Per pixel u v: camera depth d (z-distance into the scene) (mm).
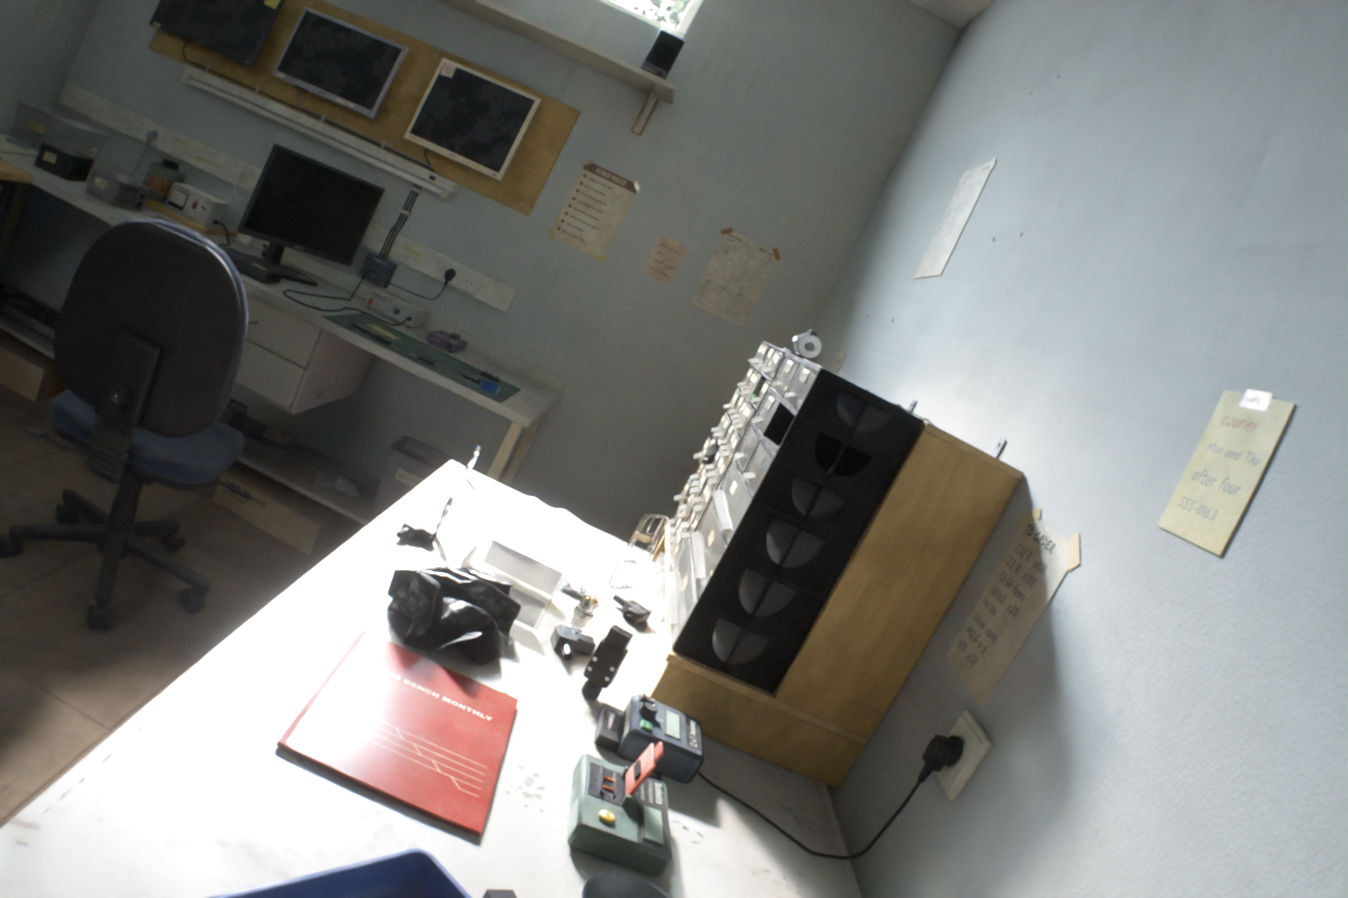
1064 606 869
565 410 3158
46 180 2307
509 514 1647
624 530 3235
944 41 2952
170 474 1809
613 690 1155
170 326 1657
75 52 2876
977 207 1823
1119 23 1418
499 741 892
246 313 1707
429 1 2904
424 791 750
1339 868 412
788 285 3095
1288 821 469
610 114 2986
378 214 3031
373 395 3139
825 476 1104
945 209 2076
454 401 3147
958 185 2056
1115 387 965
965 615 1072
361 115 2952
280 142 2978
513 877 704
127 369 1636
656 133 3000
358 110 2817
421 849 640
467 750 847
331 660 891
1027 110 1763
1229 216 857
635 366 3136
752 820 984
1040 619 902
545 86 2966
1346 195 665
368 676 886
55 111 2925
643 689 1201
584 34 2936
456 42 2932
